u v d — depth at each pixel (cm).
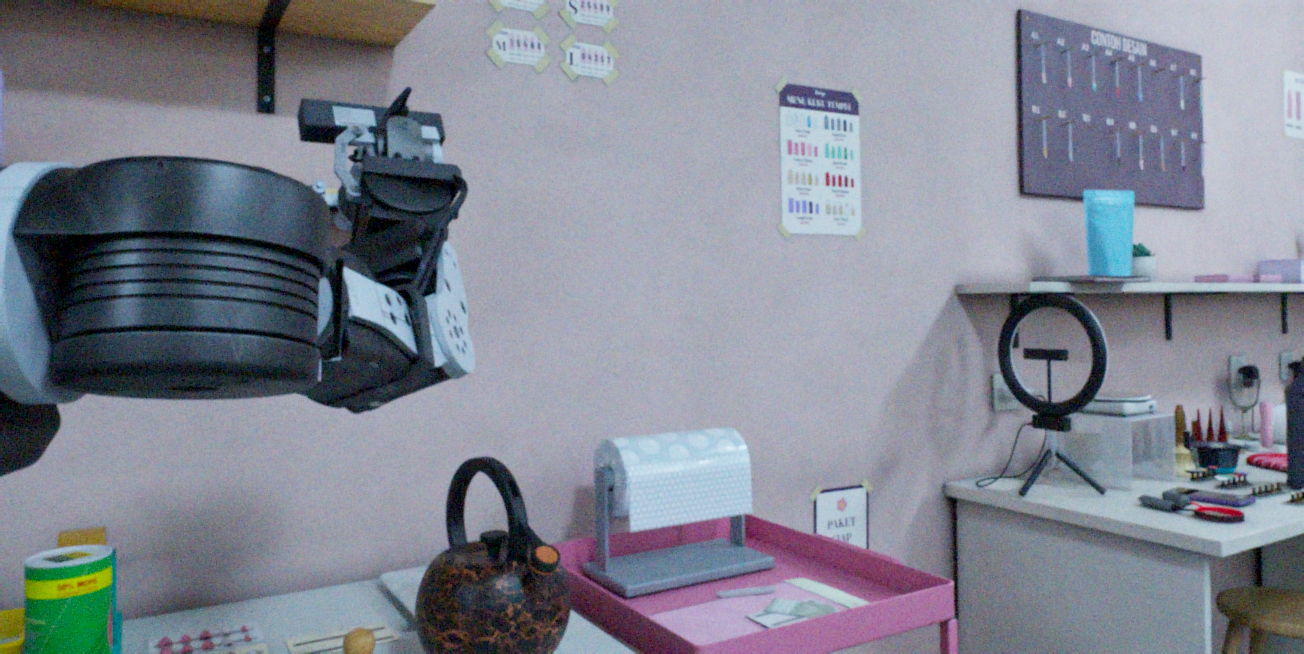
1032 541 181.3
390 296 52.2
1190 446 230.4
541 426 148.6
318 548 129.9
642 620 110.2
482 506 143.0
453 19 141.9
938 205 199.6
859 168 187.1
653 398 160.0
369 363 48.5
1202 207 254.7
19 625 108.6
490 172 144.7
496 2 145.6
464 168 142.5
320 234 39.8
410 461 137.1
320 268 42.5
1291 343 283.5
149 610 118.7
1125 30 238.7
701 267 165.9
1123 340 235.7
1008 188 212.4
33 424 40.2
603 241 155.3
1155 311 243.8
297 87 129.6
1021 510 181.2
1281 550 262.5
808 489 178.5
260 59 126.7
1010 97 213.3
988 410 207.2
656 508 135.9
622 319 157.0
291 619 115.7
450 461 140.4
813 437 179.4
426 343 54.0
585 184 153.7
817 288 180.6
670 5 163.4
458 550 102.6
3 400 38.4
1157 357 243.9
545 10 150.1
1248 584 267.0
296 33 129.6
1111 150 232.1
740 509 144.1
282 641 108.0
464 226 142.3
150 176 34.9
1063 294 199.9
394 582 125.0
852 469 184.7
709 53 167.8
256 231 36.3
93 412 115.8
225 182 35.9
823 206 181.7
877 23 190.8
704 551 147.6
